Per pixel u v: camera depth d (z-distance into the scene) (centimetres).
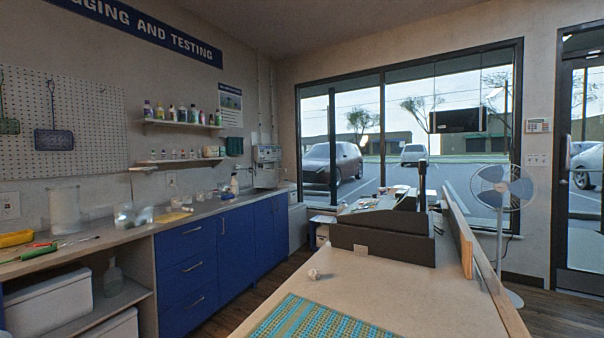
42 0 132.7
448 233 111.0
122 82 166.7
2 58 120.5
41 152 130.9
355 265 82.4
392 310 59.1
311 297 65.1
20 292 101.3
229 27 243.3
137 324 135.6
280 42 279.1
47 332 105.3
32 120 128.0
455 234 96.8
